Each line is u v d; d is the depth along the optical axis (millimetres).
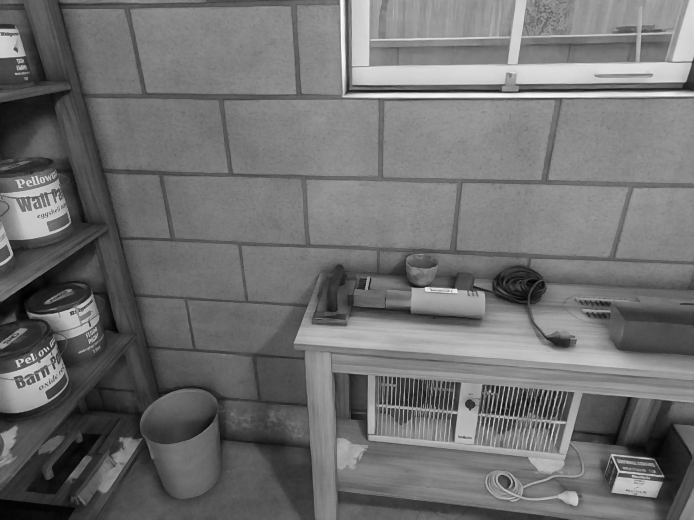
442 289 1137
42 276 1517
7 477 1057
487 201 1221
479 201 1224
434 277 1246
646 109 1075
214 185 1308
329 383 1117
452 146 1171
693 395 993
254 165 1265
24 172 1143
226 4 1104
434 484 1334
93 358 1413
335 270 1220
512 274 1302
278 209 1314
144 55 1177
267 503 1532
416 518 1477
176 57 1168
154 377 1671
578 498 1290
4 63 1036
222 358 1587
